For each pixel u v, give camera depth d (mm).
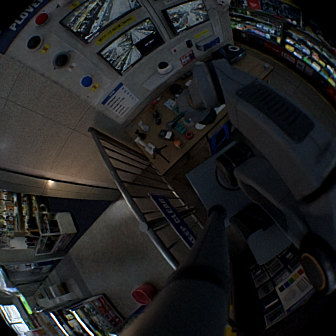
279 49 995
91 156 1163
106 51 498
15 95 341
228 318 329
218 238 152
